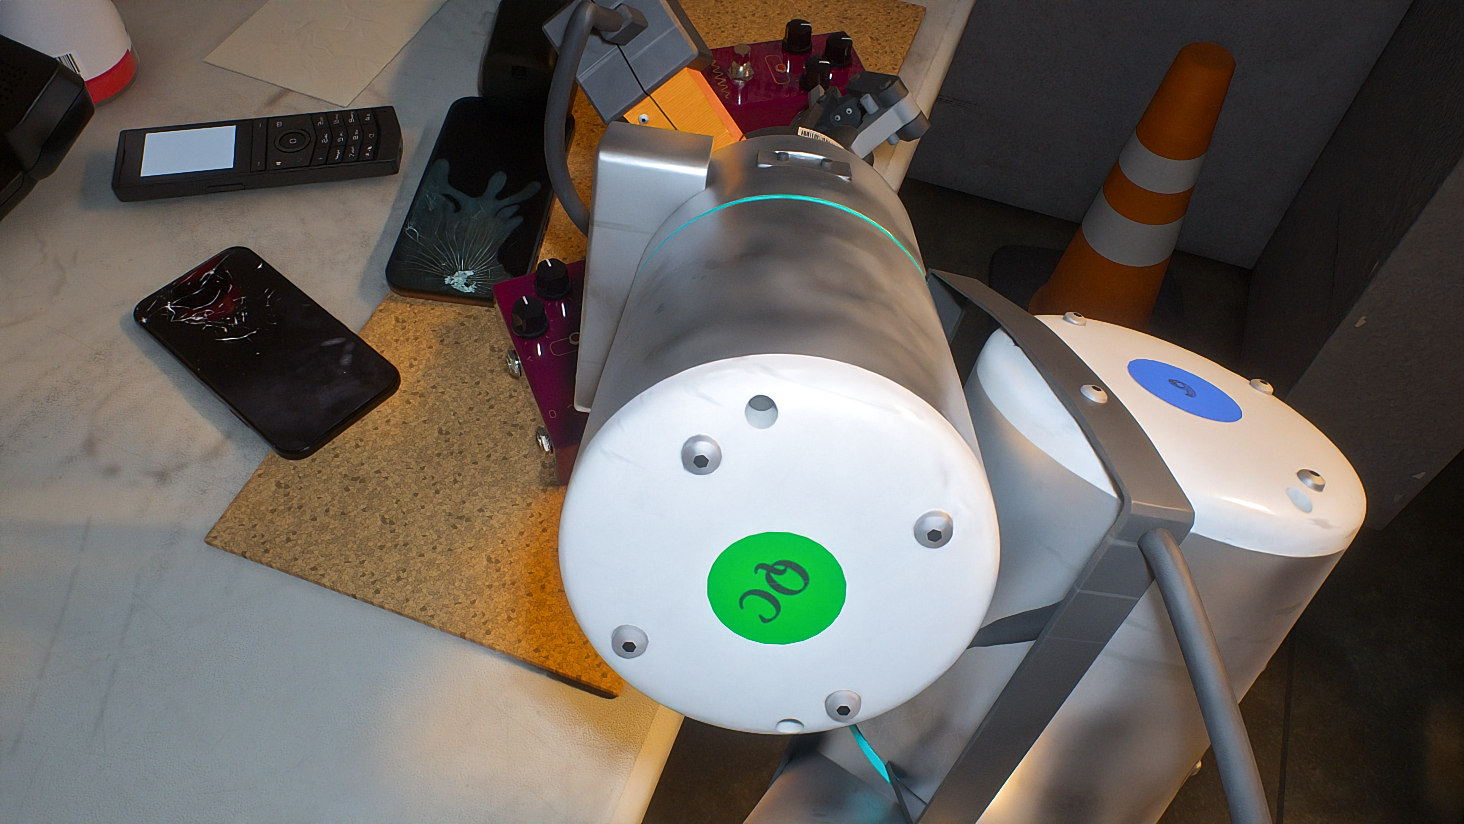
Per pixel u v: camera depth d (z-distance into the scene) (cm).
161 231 64.5
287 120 67.6
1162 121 127.9
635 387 24.5
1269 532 25.2
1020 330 29.2
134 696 48.6
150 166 65.0
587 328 37.8
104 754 47.2
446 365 59.1
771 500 23.4
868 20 77.8
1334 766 125.0
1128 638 26.6
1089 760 28.4
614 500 23.8
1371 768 125.0
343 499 54.1
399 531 53.2
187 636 50.3
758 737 124.3
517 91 67.0
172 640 50.2
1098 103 156.5
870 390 22.9
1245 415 28.8
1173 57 147.7
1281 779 123.9
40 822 45.5
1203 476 25.4
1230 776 22.0
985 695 28.7
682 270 29.4
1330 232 135.1
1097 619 25.4
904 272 30.9
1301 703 129.1
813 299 26.0
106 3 68.2
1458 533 143.2
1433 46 120.5
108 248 63.6
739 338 24.2
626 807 46.8
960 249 169.1
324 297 62.1
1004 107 162.2
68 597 51.2
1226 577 25.7
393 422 56.8
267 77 72.5
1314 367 126.4
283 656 49.9
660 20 38.8
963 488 23.5
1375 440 131.5
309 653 50.0
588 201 66.6
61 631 50.3
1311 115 147.3
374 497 54.2
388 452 55.8
